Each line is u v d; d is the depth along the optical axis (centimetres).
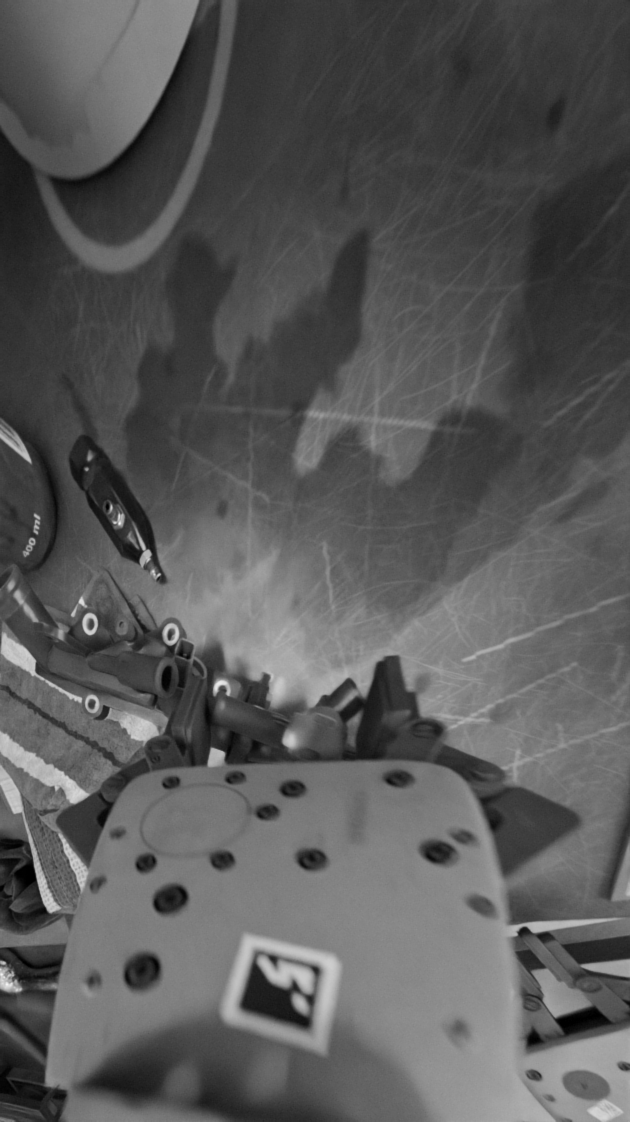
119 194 17.8
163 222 17.8
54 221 18.9
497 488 18.7
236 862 7.7
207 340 19.3
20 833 42.5
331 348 18.1
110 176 17.7
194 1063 5.7
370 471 19.8
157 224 17.9
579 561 19.1
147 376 20.6
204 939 6.9
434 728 10.7
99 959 7.4
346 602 22.8
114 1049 6.2
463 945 6.2
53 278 19.9
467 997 5.7
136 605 26.3
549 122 13.9
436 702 24.0
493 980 5.9
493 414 17.6
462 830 7.6
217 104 15.8
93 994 7.0
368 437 19.2
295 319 18.1
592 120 13.6
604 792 23.6
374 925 6.5
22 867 43.9
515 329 16.3
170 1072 5.7
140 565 25.4
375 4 13.8
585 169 14.1
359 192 15.8
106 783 12.8
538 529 19.0
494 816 9.6
